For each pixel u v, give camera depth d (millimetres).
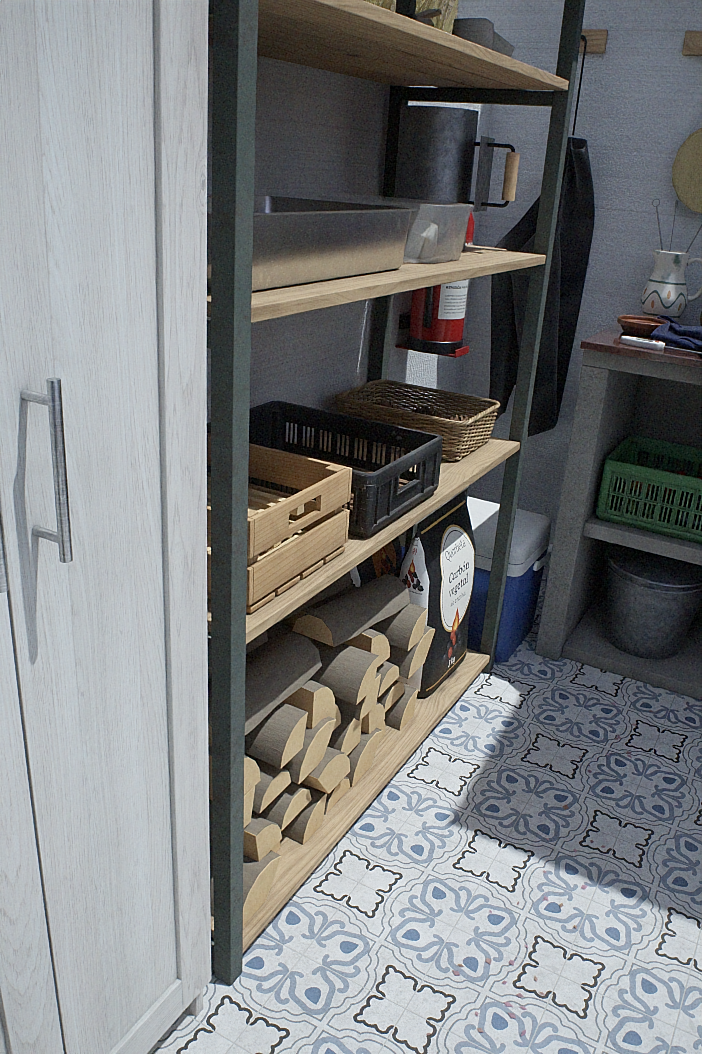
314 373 2035
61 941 977
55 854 932
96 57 732
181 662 1056
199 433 978
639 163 2399
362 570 2126
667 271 2324
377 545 1510
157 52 786
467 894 1638
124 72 763
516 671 2388
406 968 1475
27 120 679
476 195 1801
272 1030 1350
